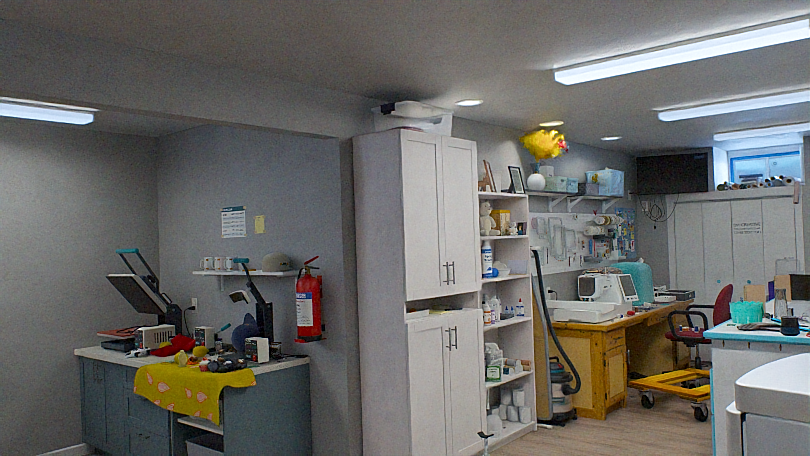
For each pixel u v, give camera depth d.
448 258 3.950
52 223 4.554
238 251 4.480
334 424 3.875
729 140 6.572
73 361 4.629
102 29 2.618
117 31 2.649
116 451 4.289
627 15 2.677
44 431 4.461
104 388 4.392
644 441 4.517
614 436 4.653
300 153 4.046
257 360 3.770
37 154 4.493
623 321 5.269
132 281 4.449
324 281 3.917
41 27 2.559
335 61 3.208
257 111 3.367
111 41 2.773
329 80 3.580
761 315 3.913
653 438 4.575
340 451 3.844
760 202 6.725
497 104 4.389
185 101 3.044
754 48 3.231
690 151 7.160
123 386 4.213
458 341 4.013
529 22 2.724
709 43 2.987
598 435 4.690
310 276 3.851
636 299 5.658
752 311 3.894
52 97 2.588
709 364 7.014
